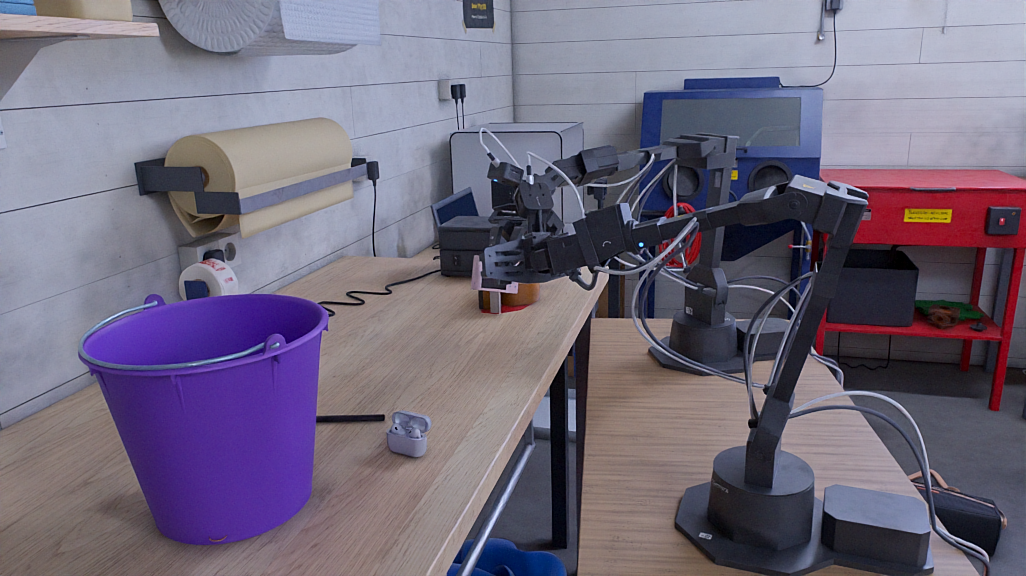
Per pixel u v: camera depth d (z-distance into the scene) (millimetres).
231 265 1553
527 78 3653
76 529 860
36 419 1143
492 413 1116
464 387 1210
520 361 1309
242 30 1312
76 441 1069
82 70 1226
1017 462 2648
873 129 3312
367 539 825
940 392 3212
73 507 905
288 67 1798
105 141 1278
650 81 3505
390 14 2321
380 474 957
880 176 3111
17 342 1135
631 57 3498
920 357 3530
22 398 1148
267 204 1399
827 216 798
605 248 945
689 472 1109
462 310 1595
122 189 1319
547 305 1611
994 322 3115
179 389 737
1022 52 3087
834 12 3172
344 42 1502
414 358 1338
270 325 964
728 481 930
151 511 841
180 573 778
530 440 1209
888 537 878
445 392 1193
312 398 860
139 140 1352
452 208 2222
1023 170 3204
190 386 739
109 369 733
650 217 3169
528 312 1569
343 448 1026
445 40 2780
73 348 1234
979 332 3009
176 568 786
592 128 3637
